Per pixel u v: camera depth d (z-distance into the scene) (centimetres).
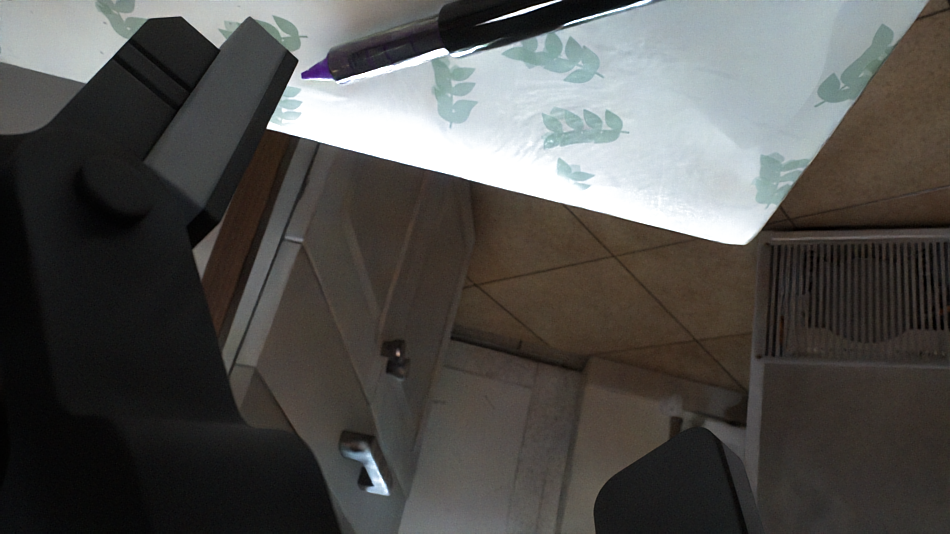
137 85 7.9
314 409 93.8
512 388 210.3
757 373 136.8
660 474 12.9
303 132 27.4
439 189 135.8
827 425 129.0
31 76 95.6
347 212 94.2
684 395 203.5
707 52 21.2
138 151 7.4
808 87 21.5
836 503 122.9
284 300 80.9
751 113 22.6
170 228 6.3
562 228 164.9
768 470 128.4
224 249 65.9
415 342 135.5
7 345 5.2
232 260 65.7
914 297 134.8
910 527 118.1
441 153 26.7
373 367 113.7
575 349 204.5
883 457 124.0
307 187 86.0
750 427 132.7
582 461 194.1
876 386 129.7
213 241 83.4
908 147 129.2
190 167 7.1
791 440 129.6
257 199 67.5
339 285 95.2
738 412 203.1
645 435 198.7
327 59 23.0
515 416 207.0
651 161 25.0
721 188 25.3
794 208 146.1
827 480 124.9
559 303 188.4
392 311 118.8
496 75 23.4
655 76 22.2
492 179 27.4
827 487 124.4
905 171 133.4
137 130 7.5
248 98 8.4
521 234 169.4
